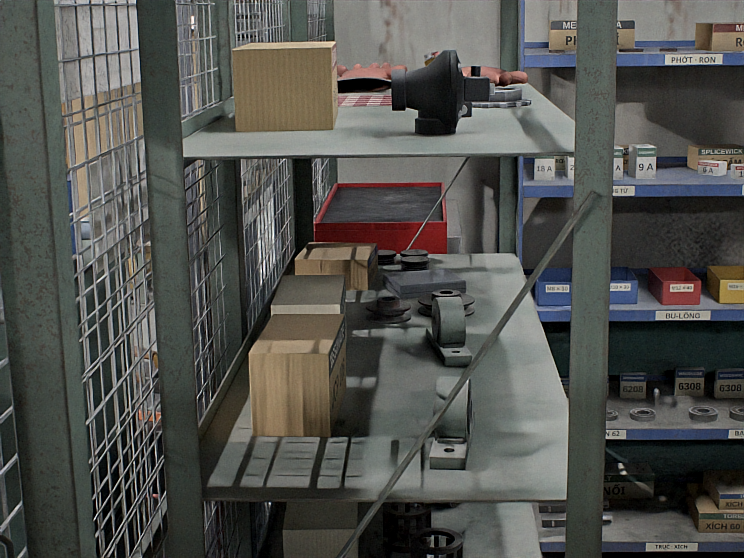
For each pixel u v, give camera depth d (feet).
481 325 6.472
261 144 4.270
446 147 4.086
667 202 12.949
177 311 4.085
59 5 3.475
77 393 3.410
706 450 13.586
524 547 6.574
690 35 12.525
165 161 3.966
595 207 3.933
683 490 13.378
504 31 7.959
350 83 7.254
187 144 4.315
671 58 10.996
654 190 11.290
